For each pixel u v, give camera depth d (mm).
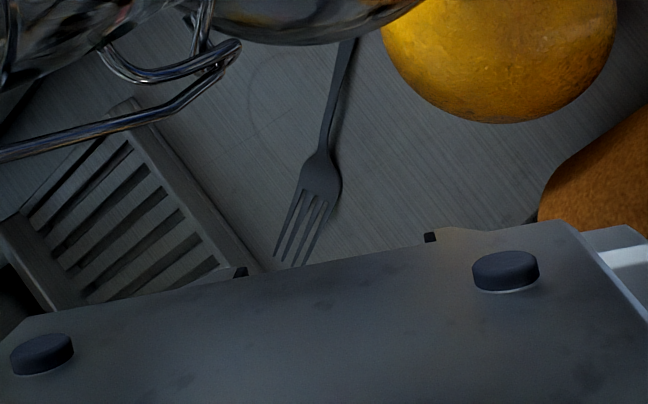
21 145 105
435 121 364
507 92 266
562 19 256
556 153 338
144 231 475
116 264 518
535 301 76
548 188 286
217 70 132
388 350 73
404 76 290
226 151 439
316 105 397
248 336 83
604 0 266
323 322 82
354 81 380
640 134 255
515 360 66
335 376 70
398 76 367
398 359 71
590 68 269
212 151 445
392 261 96
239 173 439
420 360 70
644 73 309
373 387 67
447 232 154
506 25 255
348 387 68
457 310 78
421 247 98
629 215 247
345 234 414
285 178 423
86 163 483
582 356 64
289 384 70
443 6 262
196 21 130
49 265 528
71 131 111
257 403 68
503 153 351
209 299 96
